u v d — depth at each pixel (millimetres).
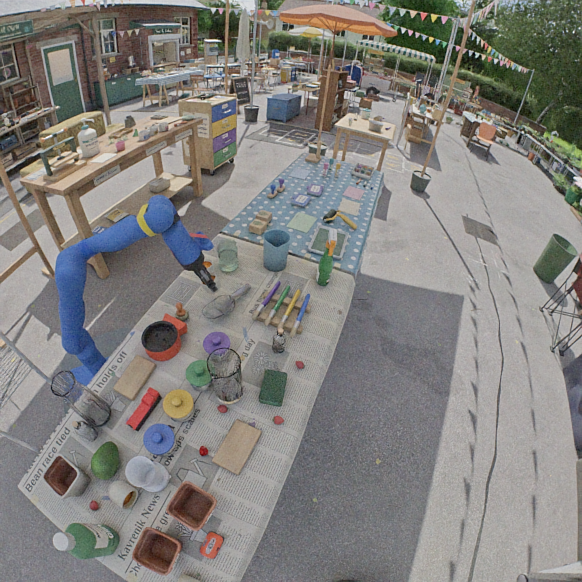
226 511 560
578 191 4424
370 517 1086
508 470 1200
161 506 546
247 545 510
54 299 1781
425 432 1386
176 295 997
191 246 778
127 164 1788
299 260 1176
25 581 619
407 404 1501
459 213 3165
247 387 790
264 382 772
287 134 4483
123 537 476
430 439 1358
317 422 1412
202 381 734
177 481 595
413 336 1836
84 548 347
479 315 2015
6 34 1865
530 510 1014
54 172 1448
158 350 782
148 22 5833
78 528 373
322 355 882
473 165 4795
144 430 670
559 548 813
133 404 714
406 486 1187
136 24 5574
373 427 1405
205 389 757
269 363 849
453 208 3235
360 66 6305
